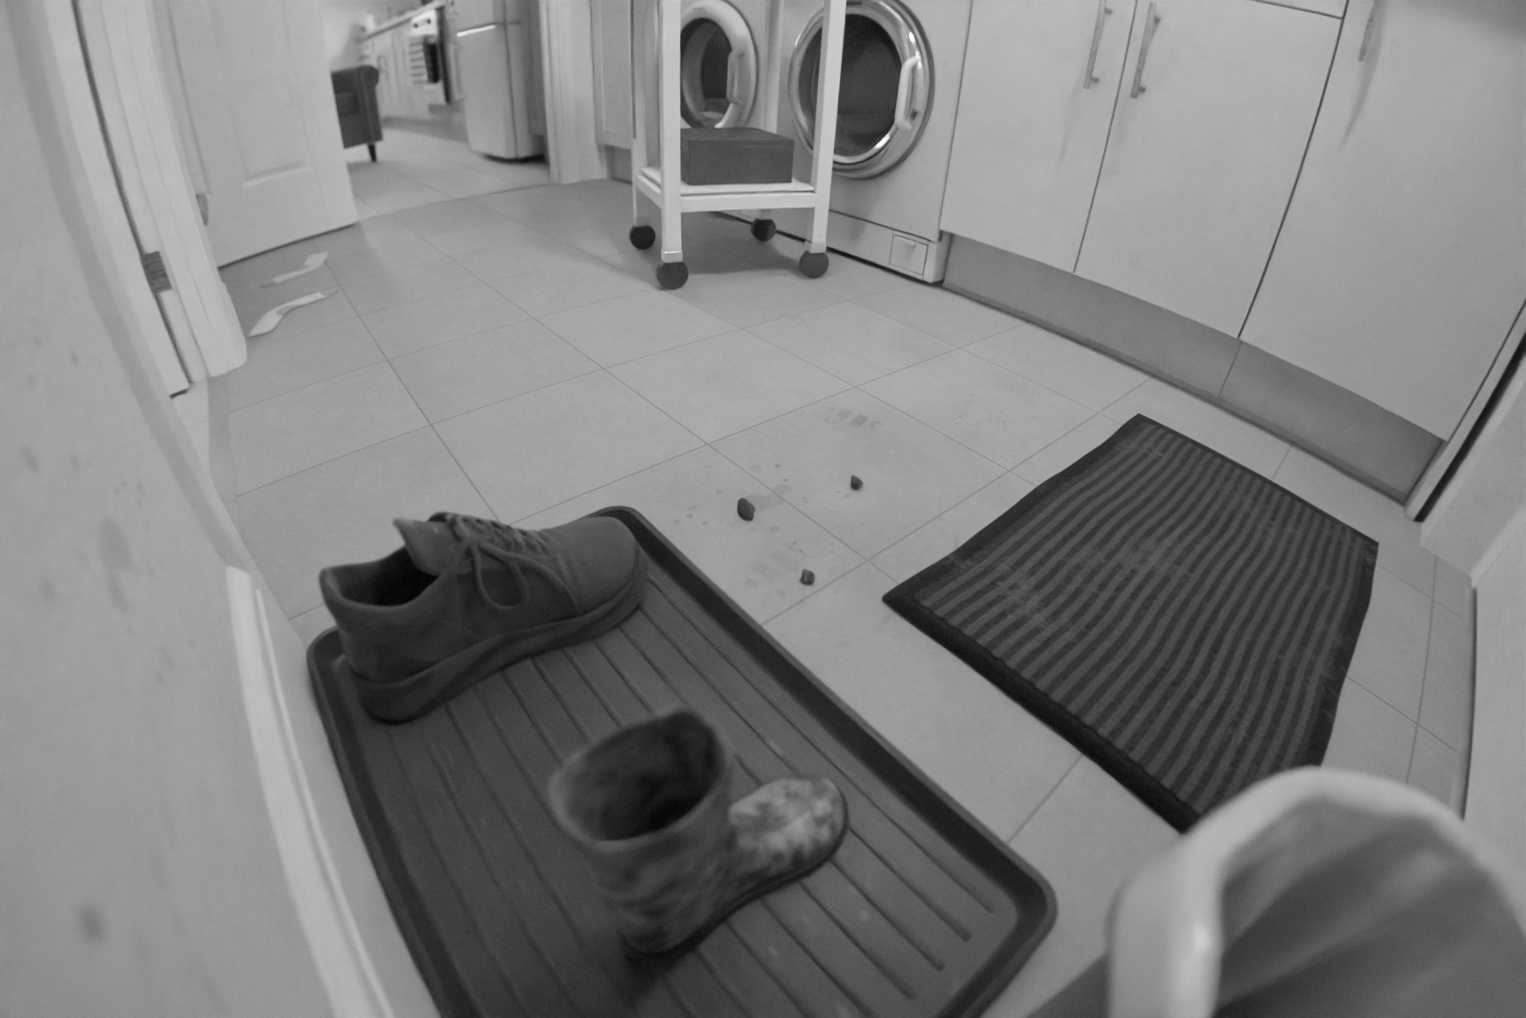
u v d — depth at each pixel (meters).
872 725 0.552
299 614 0.606
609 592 0.603
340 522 0.728
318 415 0.930
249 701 0.354
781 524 0.768
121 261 0.803
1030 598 0.675
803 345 1.187
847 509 0.797
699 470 0.849
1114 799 0.492
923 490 0.837
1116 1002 0.173
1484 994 0.151
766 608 0.659
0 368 0.167
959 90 1.218
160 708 0.224
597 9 2.062
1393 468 0.893
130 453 0.306
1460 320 0.693
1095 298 1.244
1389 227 0.731
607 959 0.383
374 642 0.469
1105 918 0.411
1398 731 0.528
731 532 0.752
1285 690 0.569
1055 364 1.197
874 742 0.508
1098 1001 0.215
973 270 1.446
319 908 0.270
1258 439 1.021
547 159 2.879
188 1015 0.128
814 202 1.386
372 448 0.860
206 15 1.254
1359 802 0.198
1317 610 0.664
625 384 1.034
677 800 0.361
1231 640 0.631
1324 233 0.814
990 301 1.443
